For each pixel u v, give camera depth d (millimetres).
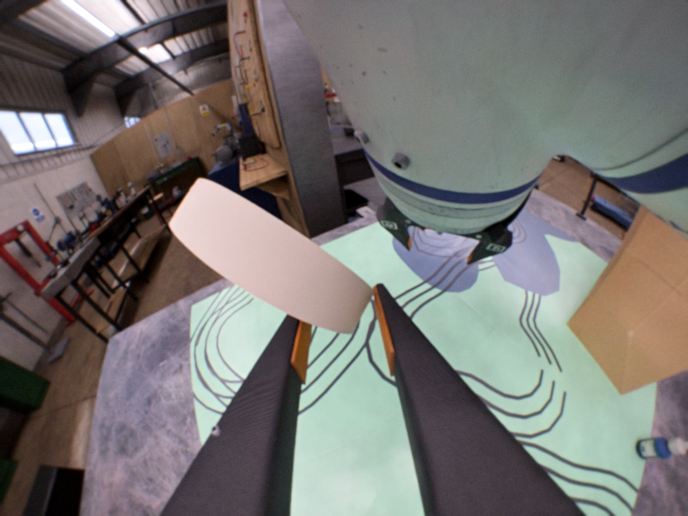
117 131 3165
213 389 282
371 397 271
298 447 216
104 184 2720
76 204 1773
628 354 125
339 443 220
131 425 184
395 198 102
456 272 439
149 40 1600
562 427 148
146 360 313
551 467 111
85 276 1891
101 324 1003
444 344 319
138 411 214
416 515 123
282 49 390
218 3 697
